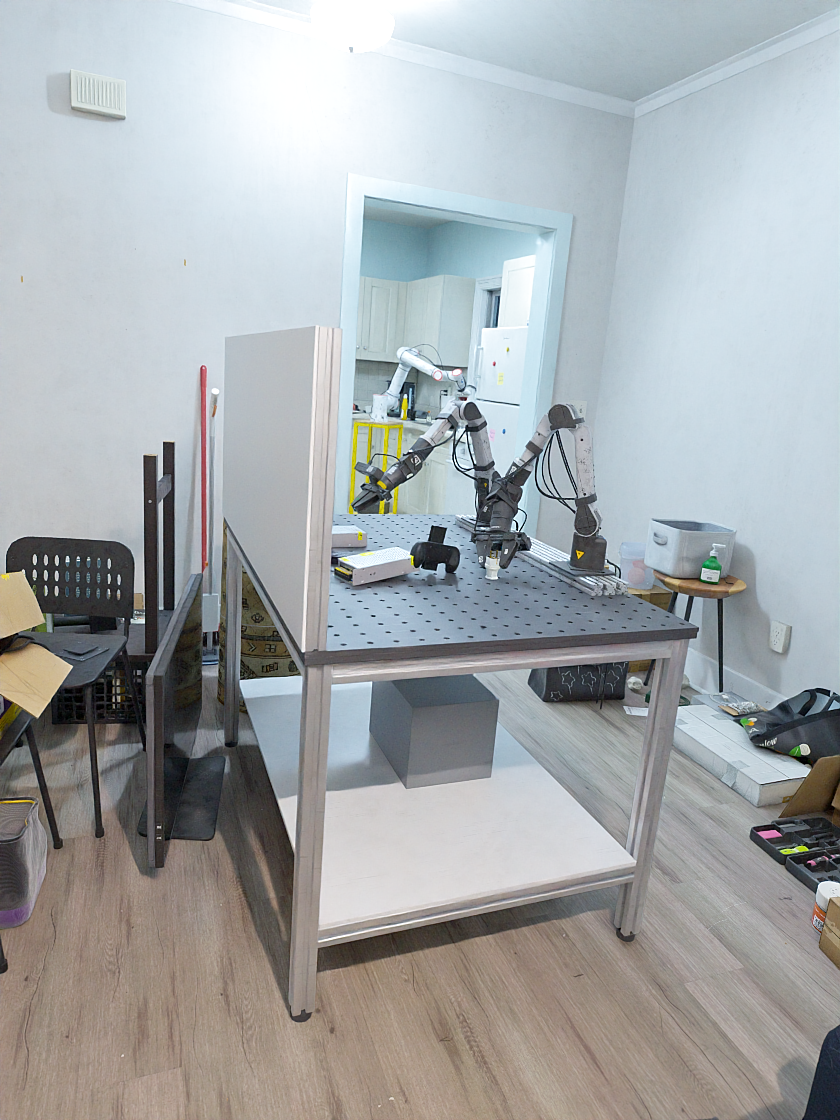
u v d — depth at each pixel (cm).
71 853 201.4
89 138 296.2
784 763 264.6
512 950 179.5
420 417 730.3
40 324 305.5
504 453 468.3
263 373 167.6
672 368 361.0
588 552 192.9
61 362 311.7
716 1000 169.5
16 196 291.8
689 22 290.8
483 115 353.3
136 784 235.8
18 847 171.7
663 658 170.0
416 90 338.9
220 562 358.0
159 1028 151.4
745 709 304.7
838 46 276.7
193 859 202.9
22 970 162.8
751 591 319.2
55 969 163.7
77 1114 133.2
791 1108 145.0
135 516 338.0
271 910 186.4
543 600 177.3
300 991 153.3
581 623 162.4
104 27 289.2
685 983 173.7
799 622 297.3
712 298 336.4
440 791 202.4
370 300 711.2
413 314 705.7
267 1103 137.9
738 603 326.0
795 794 238.9
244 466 197.3
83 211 301.5
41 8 280.4
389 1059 148.6
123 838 209.3
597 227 390.2
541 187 373.1
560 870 173.5
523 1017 160.9
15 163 289.1
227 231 323.5
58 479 322.2
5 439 310.8
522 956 177.9
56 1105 134.5
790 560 300.6
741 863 220.1
